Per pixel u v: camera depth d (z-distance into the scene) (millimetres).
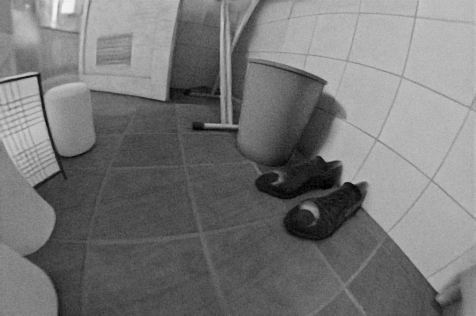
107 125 504
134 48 737
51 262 107
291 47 645
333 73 475
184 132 584
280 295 182
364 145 400
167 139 513
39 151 171
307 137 617
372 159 376
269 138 445
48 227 139
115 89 871
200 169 416
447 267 117
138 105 757
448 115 160
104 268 150
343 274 214
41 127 166
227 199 345
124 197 276
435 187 196
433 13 115
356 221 346
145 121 599
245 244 257
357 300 161
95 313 90
